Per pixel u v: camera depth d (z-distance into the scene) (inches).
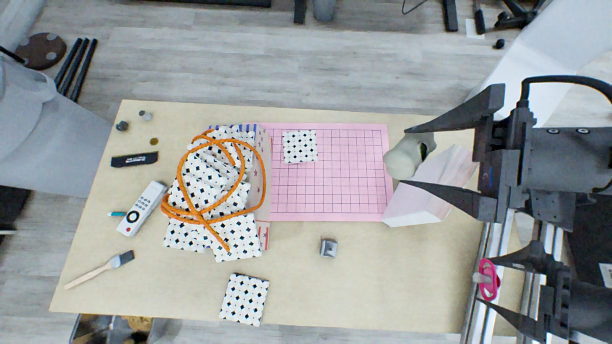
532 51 44.51
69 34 66.80
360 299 21.43
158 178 24.59
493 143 8.49
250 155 20.38
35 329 45.17
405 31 68.77
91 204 23.69
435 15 70.81
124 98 60.76
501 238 21.85
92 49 64.46
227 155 18.66
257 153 20.71
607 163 6.47
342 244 22.85
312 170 24.94
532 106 41.98
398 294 21.59
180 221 16.96
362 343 45.18
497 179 7.03
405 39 67.87
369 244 22.88
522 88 8.08
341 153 25.57
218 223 17.85
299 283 21.76
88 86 61.70
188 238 19.06
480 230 23.42
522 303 21.36
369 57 65.76
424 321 20.96
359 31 68.54
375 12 70.86
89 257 22.19
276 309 21.09
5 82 31.08
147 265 22.05
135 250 22.43
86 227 23.01
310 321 20.85
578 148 6.73
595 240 44.38
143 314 20.84
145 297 21.25
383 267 22.27
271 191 24.20
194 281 21.69
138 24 68.24
